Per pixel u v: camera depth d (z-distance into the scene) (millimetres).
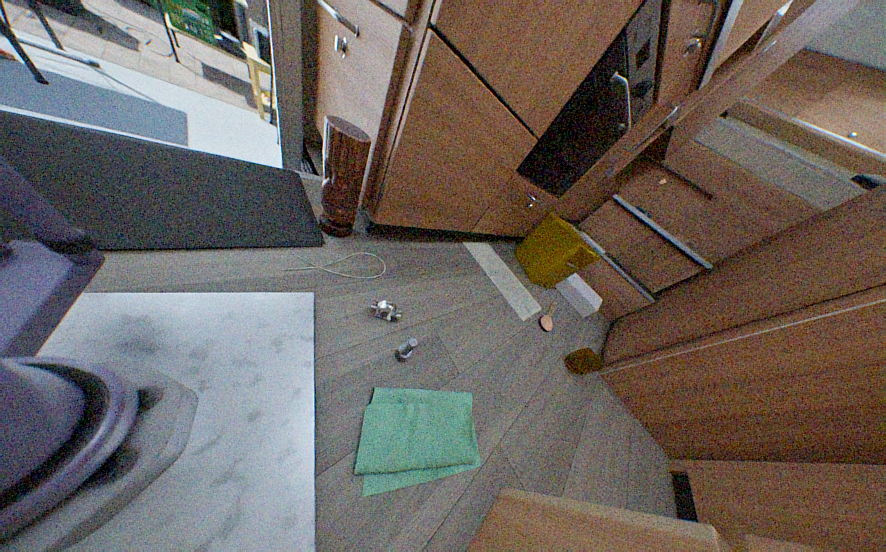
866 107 1328
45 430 115
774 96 1547
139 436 170
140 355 224
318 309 366
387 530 243
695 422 587
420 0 270
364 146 363
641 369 658
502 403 444
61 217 163
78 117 1155
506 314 677
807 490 411
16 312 153
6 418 103
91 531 153
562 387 587
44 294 165
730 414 537
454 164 466
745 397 515
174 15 1808
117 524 164
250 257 362
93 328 219
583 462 457
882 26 1152
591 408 596
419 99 323
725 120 1149
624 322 1027
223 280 318
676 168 1250
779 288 539
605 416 606
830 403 434
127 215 302
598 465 474
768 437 499
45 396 116
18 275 164
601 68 452
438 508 280
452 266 692
